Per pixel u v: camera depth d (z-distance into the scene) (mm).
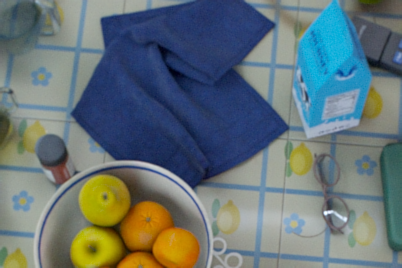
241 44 1551
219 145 1497
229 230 1475
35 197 1486
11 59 1545
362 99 1429
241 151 1501
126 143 1504
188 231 1345
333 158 1488
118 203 1333
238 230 1475
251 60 1548
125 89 1509
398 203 1446
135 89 1499
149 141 1506
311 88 1383
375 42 1532
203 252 1383
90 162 1501
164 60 1528
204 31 1549
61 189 1375
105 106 1513
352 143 1513
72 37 1556
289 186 1494
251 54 1551
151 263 1350
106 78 1517
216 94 1528
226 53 1537
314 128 1481
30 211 1480
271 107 1522
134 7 1571
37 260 1348
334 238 1473
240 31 1557
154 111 1492
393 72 1537
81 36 1557
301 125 1520
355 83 1368
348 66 1323
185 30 1540
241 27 1559
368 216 1483
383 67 1536
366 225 1479
